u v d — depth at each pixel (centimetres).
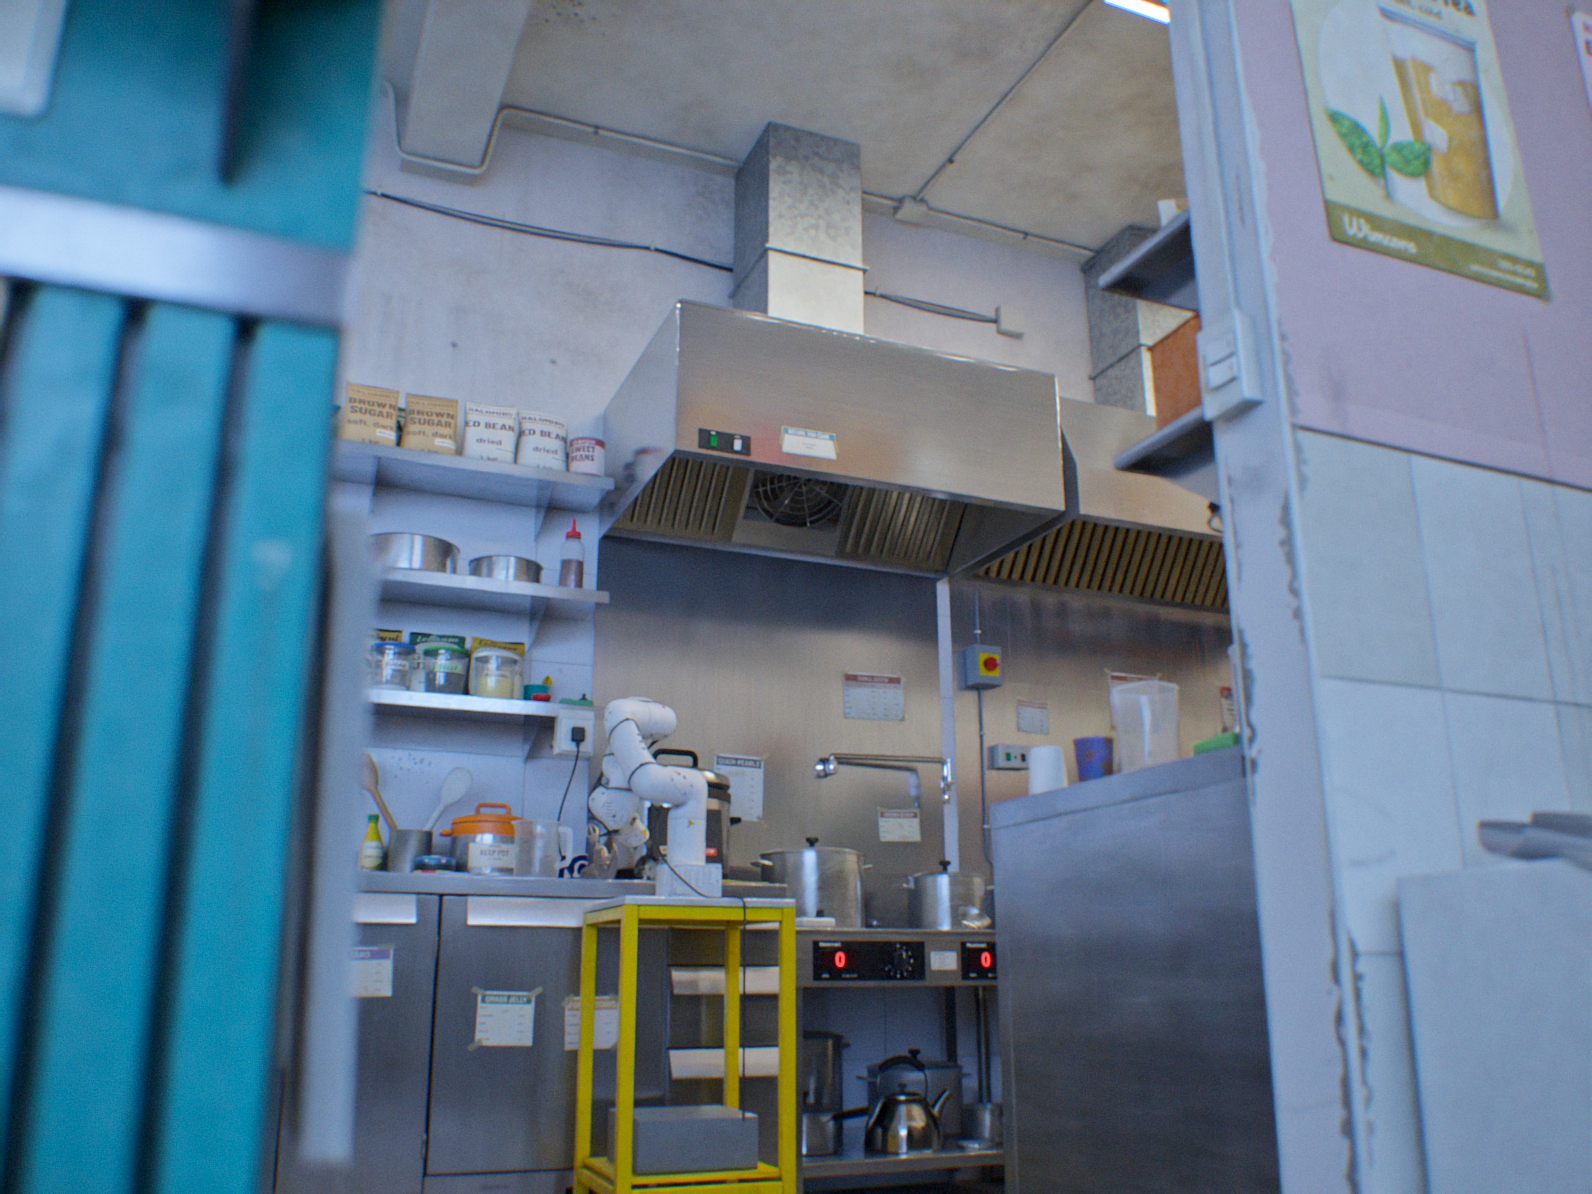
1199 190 170.1
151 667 51.3
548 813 360.4
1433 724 148.1
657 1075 284.3
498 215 401.9
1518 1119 119.0
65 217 54.0
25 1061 47.5
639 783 270.1
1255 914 149.7
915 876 355.9
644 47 376.5
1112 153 426.1
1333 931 135.6
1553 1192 114.7
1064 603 447.7
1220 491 160.1
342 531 68.1
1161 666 457.4
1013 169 435.0
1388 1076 132.6
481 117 368.1
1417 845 142.3
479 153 384.4
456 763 354.1
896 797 402.4
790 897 333.5
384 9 63.0
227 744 51.8
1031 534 387.0
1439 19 186.4
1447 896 129.5
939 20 366.0
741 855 377.8
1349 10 177.7
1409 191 172.1
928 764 409.8
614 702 284.3
